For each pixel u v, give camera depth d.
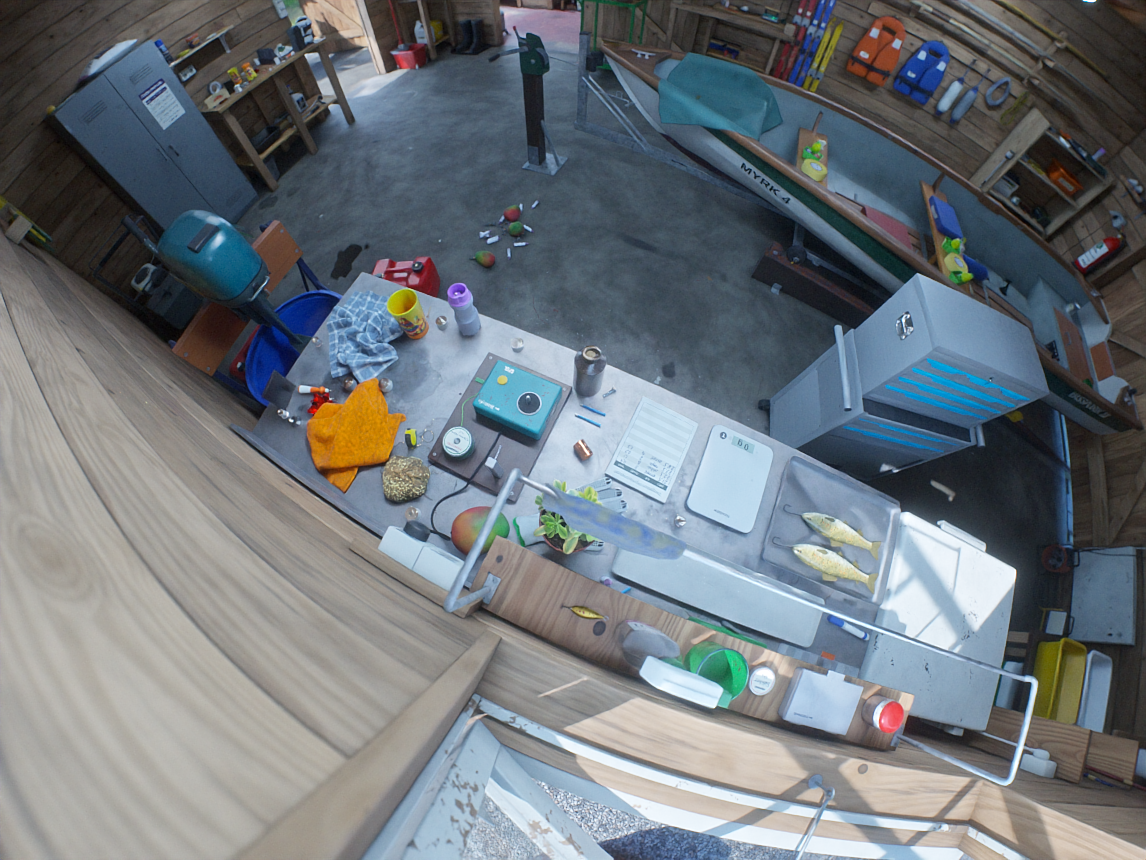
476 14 3.151
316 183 2.574
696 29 2.581
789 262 1.919
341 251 2.262
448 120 2.812
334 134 2.862
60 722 0.053
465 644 0.408
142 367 0.714
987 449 1.736
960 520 1.594
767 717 0.513
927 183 1.725
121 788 0.052
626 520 0.413
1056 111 1.320
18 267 0.484
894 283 1.421
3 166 0.850
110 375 0.444
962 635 0.695
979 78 1.589
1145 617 0.729
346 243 2.287
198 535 0.251
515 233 2.181
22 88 0.740
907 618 0.732
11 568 0.077
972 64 1.535
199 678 0.122
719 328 2.011
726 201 2.393
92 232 1.590
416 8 3.062
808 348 1.974
